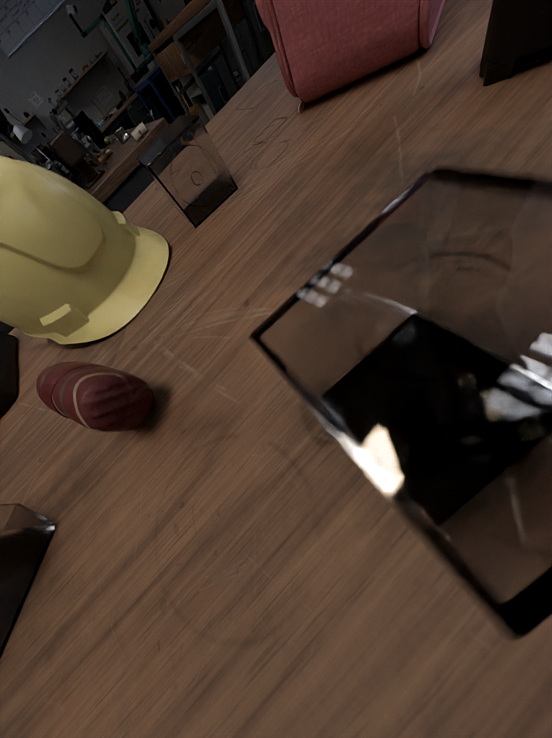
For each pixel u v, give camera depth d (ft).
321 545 0.350
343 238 0.601
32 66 9.690
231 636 0.351
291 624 0.327
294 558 0.358
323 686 0.289
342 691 0.281
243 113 1.413
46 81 10.065
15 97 9.823
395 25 0.740
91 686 0.408
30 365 1.189
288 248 0.681
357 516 0.346
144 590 0.439
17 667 0.488
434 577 0.287
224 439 0.502
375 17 0.738
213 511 0.445
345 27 0.774
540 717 0.221
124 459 0.609
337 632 0.304
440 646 0.264
